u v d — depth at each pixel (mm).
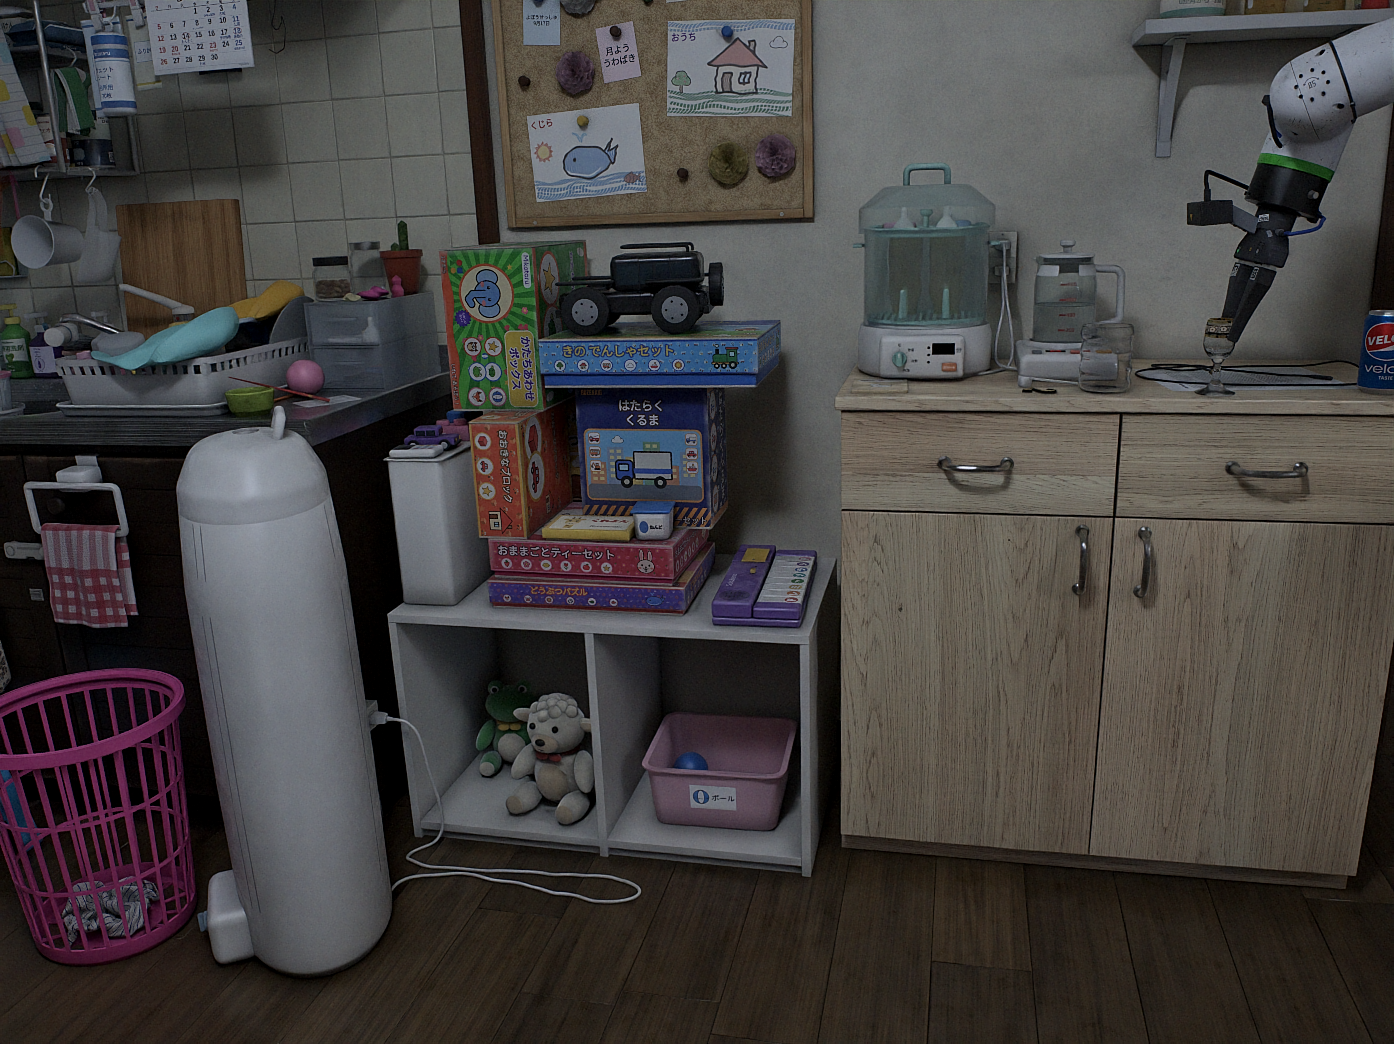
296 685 1573
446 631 2174
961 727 1857
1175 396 1651
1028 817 1875
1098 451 1683
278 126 2291
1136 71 1912
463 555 2027
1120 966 1670
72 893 1691
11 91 2105
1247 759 1763
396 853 2045
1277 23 1715
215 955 1722
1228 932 1736
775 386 2211
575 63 2074
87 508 1970
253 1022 1614
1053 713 1815
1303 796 1760
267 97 2278
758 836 1996
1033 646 1791
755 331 1897
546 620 1915
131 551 1974
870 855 1988
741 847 1964
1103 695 1787
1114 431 1670
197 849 2075
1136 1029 1540
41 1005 1658
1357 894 1813
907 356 1840
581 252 2133
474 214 2252
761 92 2049
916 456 1748
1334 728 1719
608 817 2006
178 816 1802
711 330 1936
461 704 2250
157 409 1904
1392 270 1902
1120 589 1734
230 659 1552
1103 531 1715
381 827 1802
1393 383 1597
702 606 1956
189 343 1841
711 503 1960
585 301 1895
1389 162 1857
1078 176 1980
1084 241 2009
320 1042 1571
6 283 2546
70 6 2319
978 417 1709
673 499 1965
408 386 2130
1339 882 1827
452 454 1963
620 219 2168
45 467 1961
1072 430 1683
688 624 1874
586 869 1976
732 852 1951
